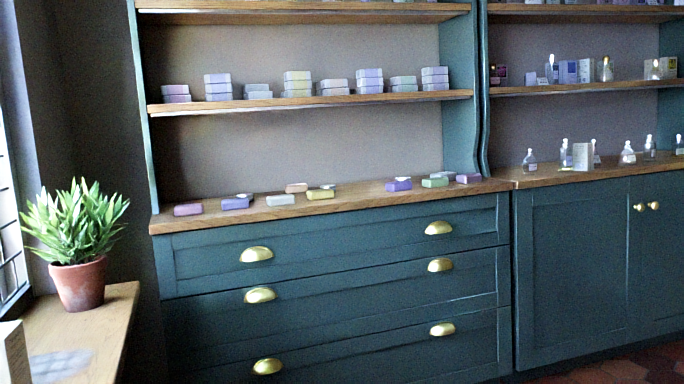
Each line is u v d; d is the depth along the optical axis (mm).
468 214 1735
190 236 1438
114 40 1714
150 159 1541
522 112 2247
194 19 1682
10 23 1193
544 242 1852
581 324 1954
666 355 2104
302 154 1947
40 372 843
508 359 1850
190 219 1427
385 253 1641
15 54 1203
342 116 1982
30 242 1258
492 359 1837
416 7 1764
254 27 1837
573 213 1880
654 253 2025
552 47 2259
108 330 1009
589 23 2309
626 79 2415
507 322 1830
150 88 1748
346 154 2005
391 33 2008
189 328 1474
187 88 1647
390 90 1956
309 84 1774
